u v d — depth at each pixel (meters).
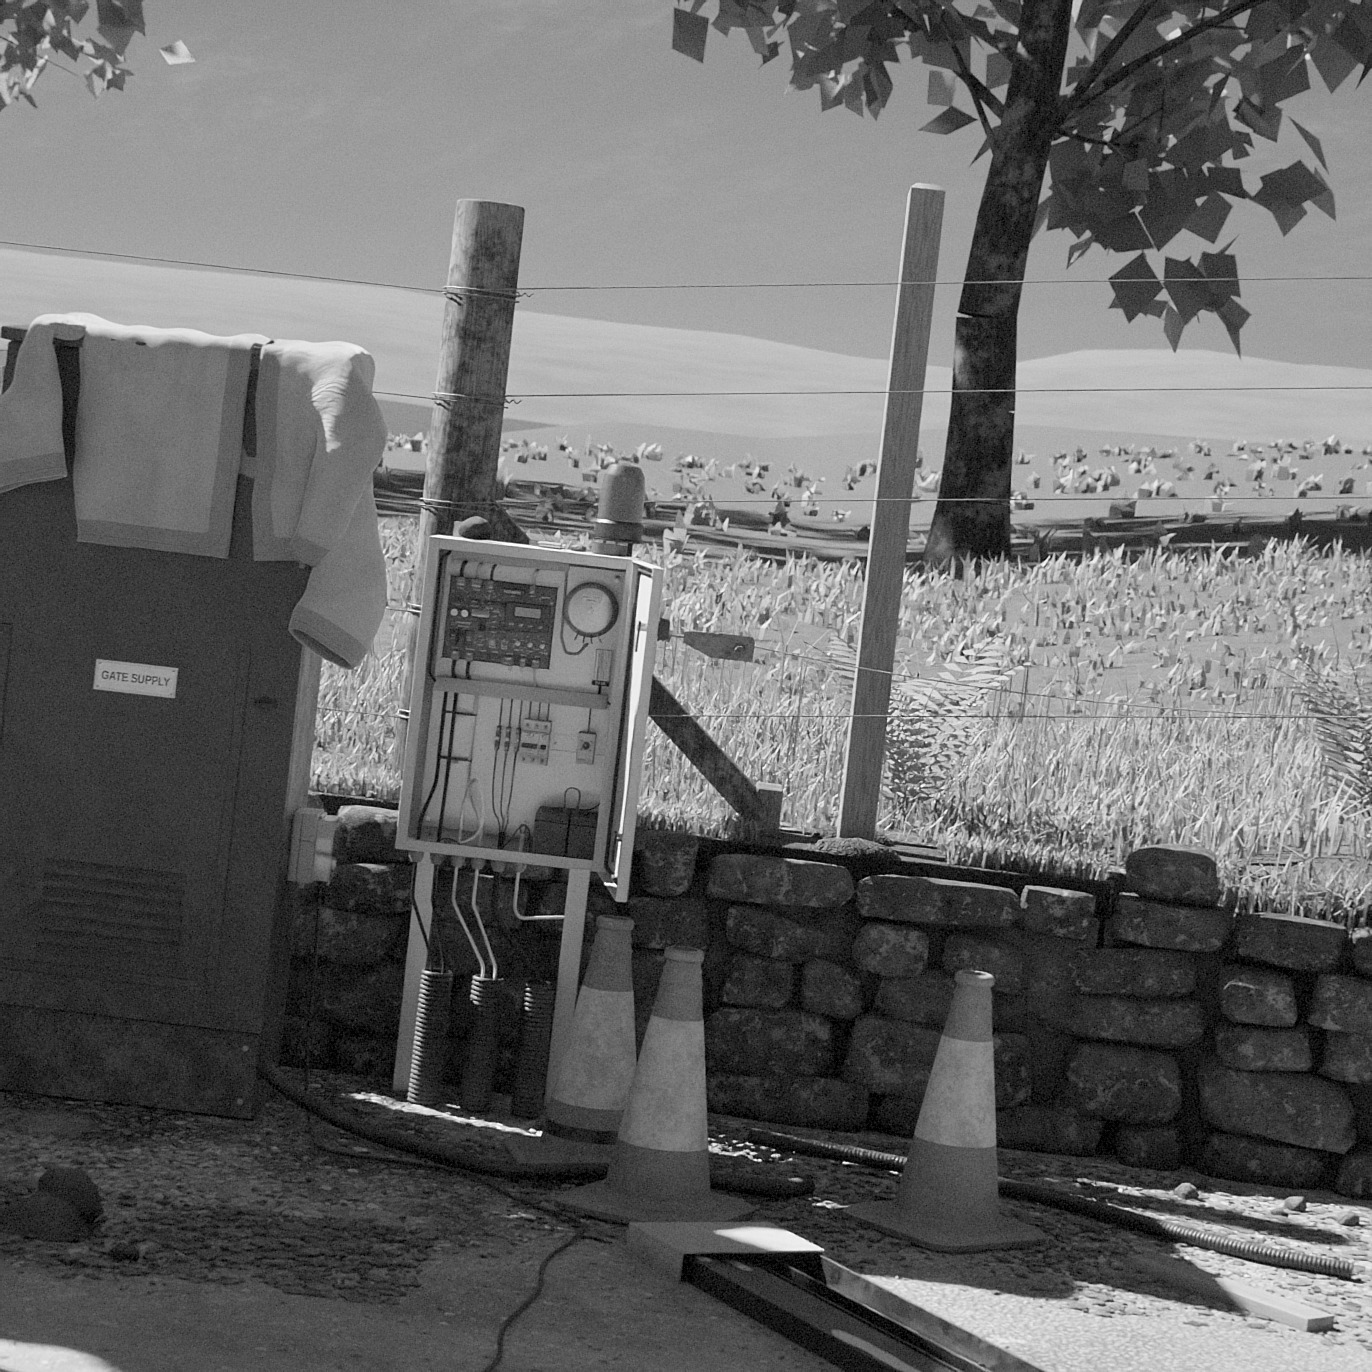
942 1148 5.688
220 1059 6.037
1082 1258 5.660
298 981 6.637
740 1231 5.345
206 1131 5.895
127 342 5.928
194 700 5.976
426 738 6.435
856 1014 6.596
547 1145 5.907
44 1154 5.567
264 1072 6.006
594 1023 5.891
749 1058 6.590
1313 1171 6.508
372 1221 5.369
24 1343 4.401
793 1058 6.588
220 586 5.964
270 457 5.936
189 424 5.925
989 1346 4.827
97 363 5.923
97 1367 4.329
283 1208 5.387
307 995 6.633
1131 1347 5.076
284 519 5.911
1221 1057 6.534
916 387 6.847
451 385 6.750
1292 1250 5.925
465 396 6.735
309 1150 5.841
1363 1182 6.465
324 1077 6.515
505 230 6.735
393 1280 4.957
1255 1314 5.391
